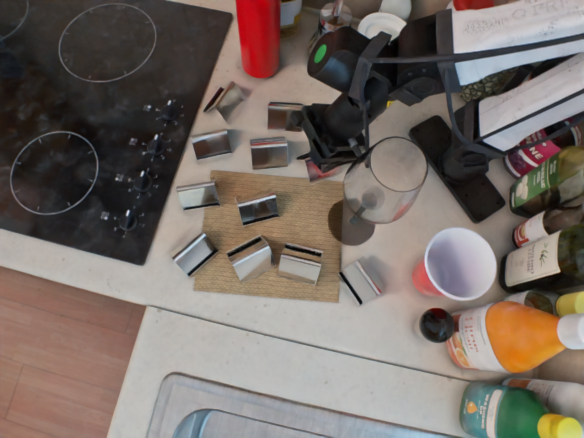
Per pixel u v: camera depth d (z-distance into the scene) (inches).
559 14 14.44
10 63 28.81
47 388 55.05
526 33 15.08
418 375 24.11
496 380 24.21
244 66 28.96
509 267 24.85
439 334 21.87
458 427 23.32
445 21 16.97
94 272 24.94
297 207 26.72
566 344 14.97
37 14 30.22
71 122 27.60
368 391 23.72
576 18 14.08
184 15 30.70
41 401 54.49
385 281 25.69
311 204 26.83
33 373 55.50
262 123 28.52
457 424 23.37
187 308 24.61
